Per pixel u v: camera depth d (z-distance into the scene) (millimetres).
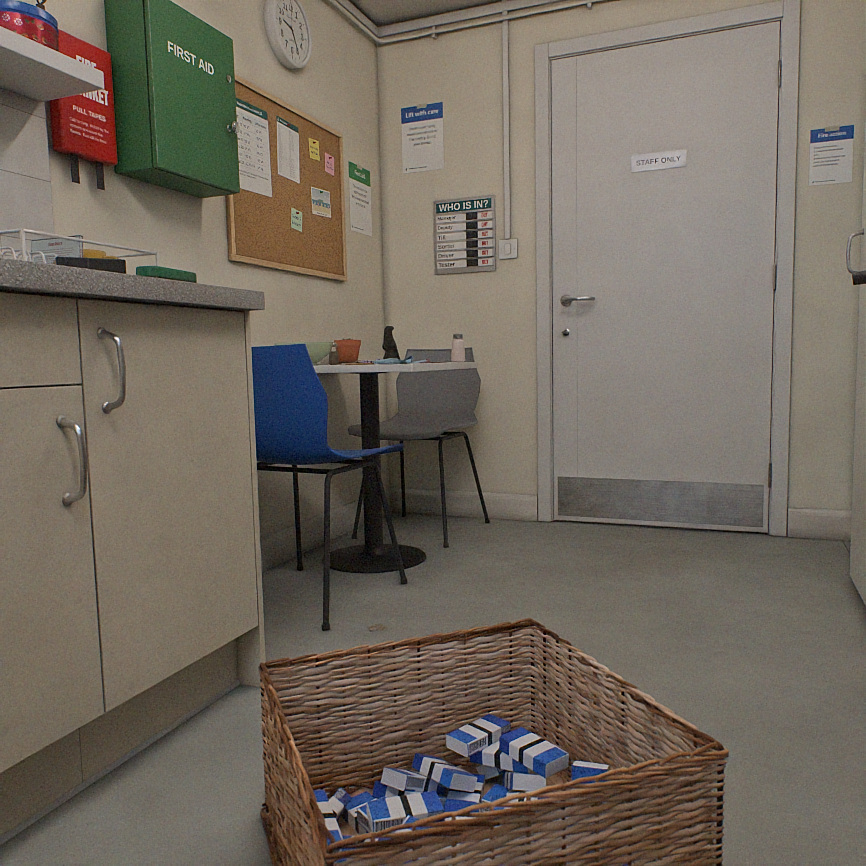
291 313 2849
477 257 3396
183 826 1212
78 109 1864
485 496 3494
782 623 2061
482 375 3454
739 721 1518
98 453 1263
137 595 1352
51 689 1184
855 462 2332
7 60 1553
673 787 897
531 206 3290
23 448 1129
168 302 1385
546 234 3264
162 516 1408
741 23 2901
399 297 3571
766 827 1178
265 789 1212
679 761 896
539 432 3365
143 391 1357
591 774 1136
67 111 1834
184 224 2288
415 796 1138
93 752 1346
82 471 1181
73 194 1903
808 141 2867
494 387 3438
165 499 1415
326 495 2151
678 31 2986
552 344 3329
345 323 3246
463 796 1216
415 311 3547
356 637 2024
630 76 3085
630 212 3139
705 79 2981
